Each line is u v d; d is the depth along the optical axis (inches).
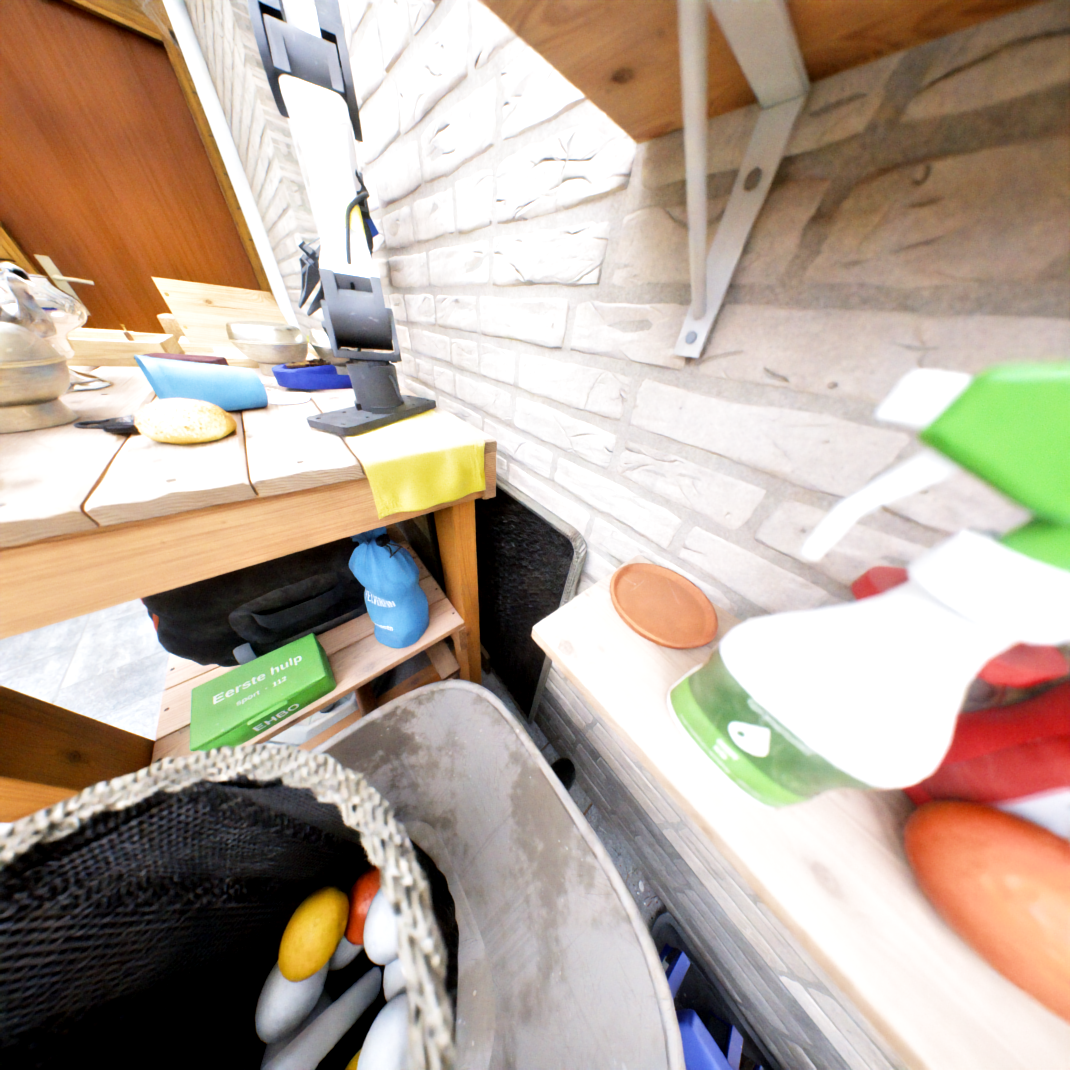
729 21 5.07
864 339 6.97
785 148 6.83
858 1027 14.59
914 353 6.52
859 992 5.00
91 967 7.77
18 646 39.92
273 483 10.21
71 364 18.46
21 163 48.60
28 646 40.06
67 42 46.17
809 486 8.65
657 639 9.79
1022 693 7.02
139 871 7.92
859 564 8.39
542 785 17.20
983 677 5.34
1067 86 4.60
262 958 13.68
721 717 6.60
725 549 11.20
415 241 20.50
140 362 12.61
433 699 20.51
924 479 3.64
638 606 11.36
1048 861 4.67
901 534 7.64
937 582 3.69
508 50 11.02
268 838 10.55
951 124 5.37
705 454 10.67
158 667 39.63
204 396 13.21
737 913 18.83
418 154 17.01
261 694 17.55
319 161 12.10
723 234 8.00
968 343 5.97
